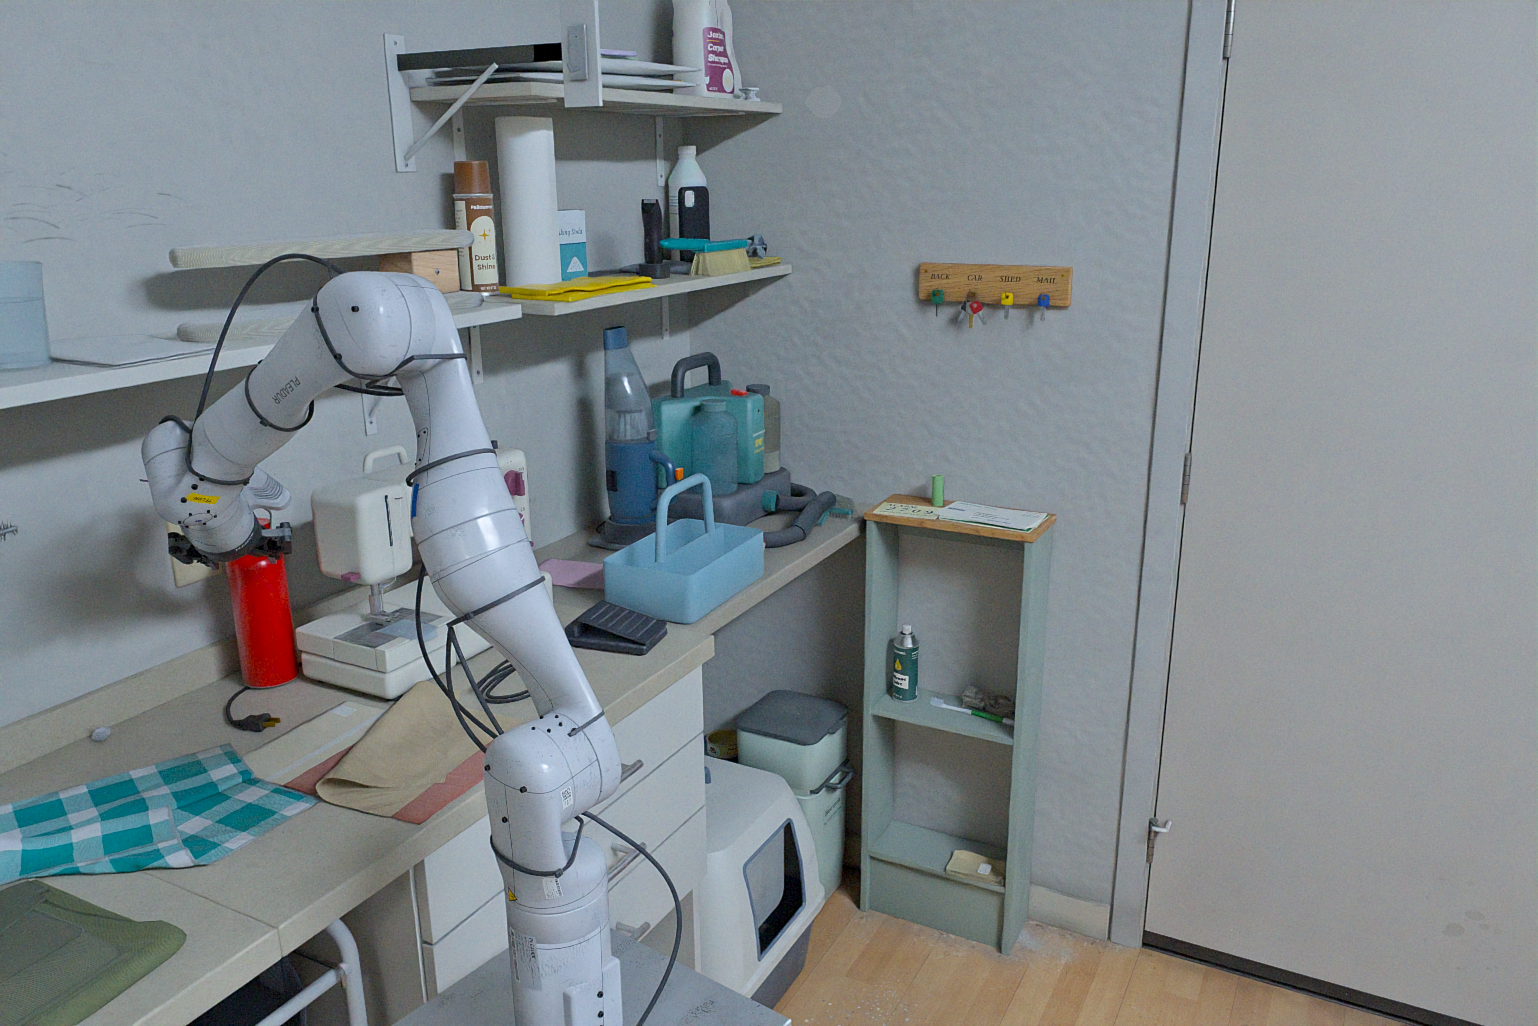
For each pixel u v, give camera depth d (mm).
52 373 1210
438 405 1047
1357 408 2023
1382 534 2054
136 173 1451
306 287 1697
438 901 1319
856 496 2531
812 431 2542
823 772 2516
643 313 2460
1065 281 2187
